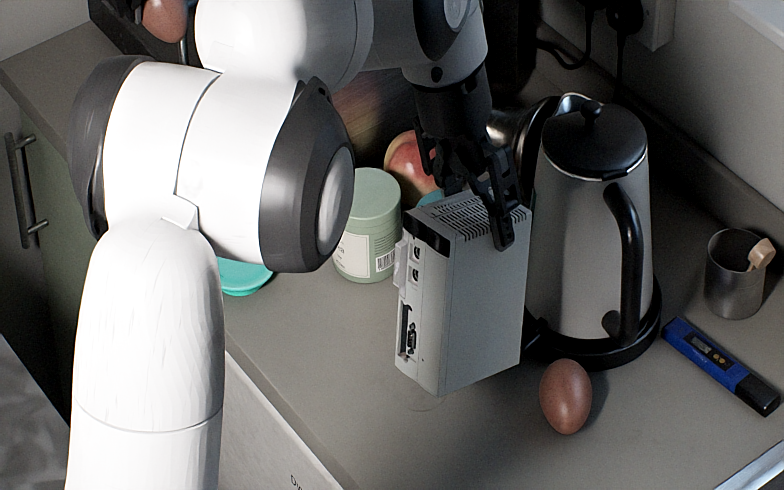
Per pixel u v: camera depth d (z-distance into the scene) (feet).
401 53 5.410
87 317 4.151
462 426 6.628
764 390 6.647
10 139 8.247
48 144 8.224
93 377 4.151
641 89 7.619
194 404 4.176
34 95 8.065
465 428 6.621
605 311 6.712
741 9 6.835
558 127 6.593
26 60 8.248
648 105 7.591
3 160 8.586
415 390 6.759
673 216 7.416
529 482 6.434
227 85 4.296
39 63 8.231
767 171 7.117
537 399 6.715
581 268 6.626
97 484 4.223
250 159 4.180
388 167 7.366
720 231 7.020
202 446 4.240
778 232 7.097
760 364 6.819
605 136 6.541
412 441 6.581
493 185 5.890
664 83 7.475
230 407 7.382
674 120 7.502
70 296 8.705
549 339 6.835
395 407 6.700
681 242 7.304
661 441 6.558
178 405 4.149
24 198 8.763
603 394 6.726
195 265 4.121
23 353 9.191
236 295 7.131
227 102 4.247
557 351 6.787
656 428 6.603
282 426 6.993
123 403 4.128
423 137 6.151
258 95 4.268
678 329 6.877
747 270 6.905
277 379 6.812
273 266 4.269
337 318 7.035
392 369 6.837
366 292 7.135
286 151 4.167
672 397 6.709
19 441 6.656
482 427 6.622
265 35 4.357
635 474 6.451
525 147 7.584
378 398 6.734
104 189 4.277
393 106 7.492
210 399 4.218
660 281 7.147
